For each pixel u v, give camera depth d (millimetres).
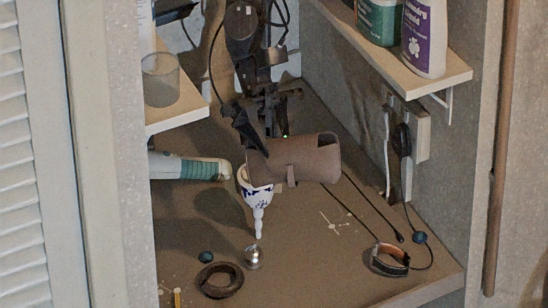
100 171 1704
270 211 2387
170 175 2398
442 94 2179
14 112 1623
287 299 2179
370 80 2450
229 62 2691
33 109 1629
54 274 1762
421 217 2362
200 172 2425
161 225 2359
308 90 2740
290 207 2396
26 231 1722
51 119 1650
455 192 2209
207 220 2368
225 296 2174
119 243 1774
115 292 1809
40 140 1655
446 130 2193
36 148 1657
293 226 2347
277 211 2386
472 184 2143
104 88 1650
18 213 1702
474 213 2168
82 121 1655
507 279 2296
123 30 1656
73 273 1778
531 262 2312
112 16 1638
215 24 2630
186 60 2632
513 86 2080
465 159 2149
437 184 2270
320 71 2680
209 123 2641
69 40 1592
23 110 1628
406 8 2024
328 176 1964
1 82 1602
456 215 2224
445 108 2172
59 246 1745
